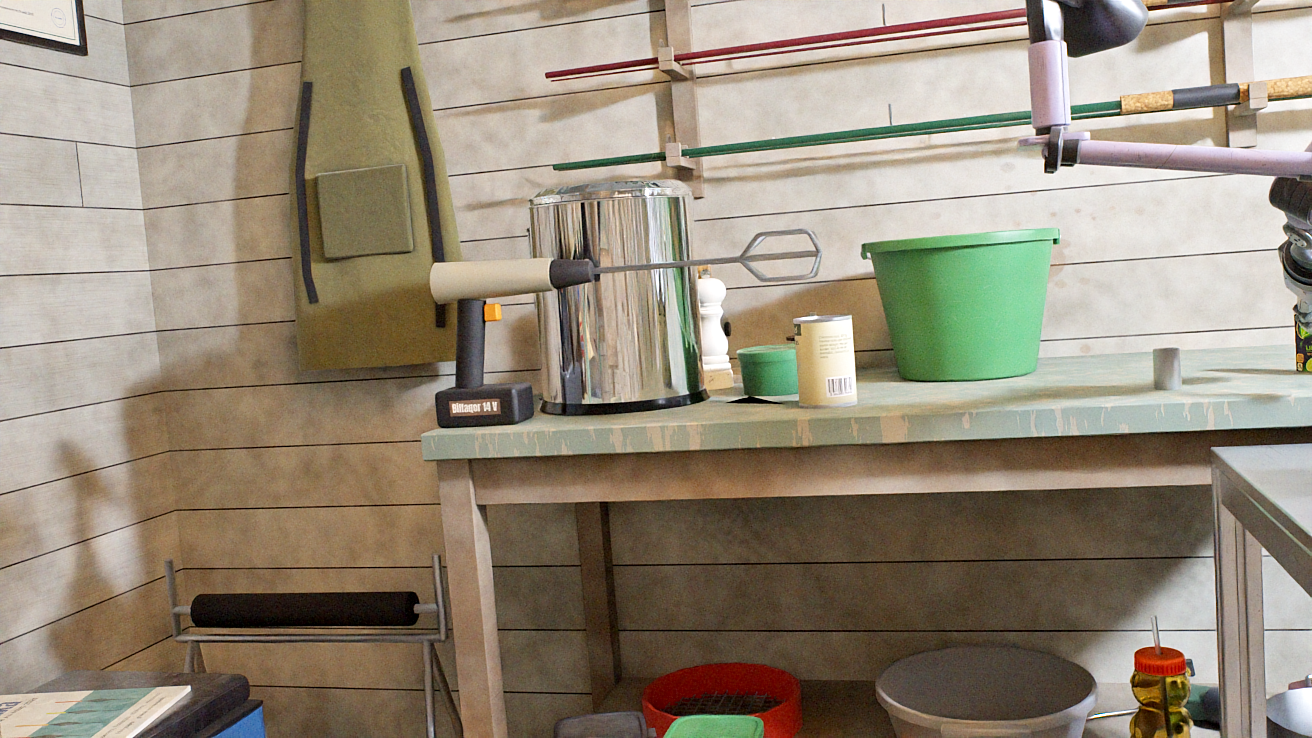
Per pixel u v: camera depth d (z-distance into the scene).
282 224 2.170
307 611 1.928
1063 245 1.826
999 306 1.567
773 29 1.908
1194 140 1.763
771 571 1.995
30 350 1.953
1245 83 1.645
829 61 1.890
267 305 2.194
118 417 2.149
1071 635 1.879
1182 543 1.822
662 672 2.063
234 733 1.625
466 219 2.076
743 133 1.937
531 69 2.019
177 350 2.254
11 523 1.893
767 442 1.381
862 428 1.351
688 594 2.037
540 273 1.497
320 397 2.184
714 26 1.932
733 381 1.815
